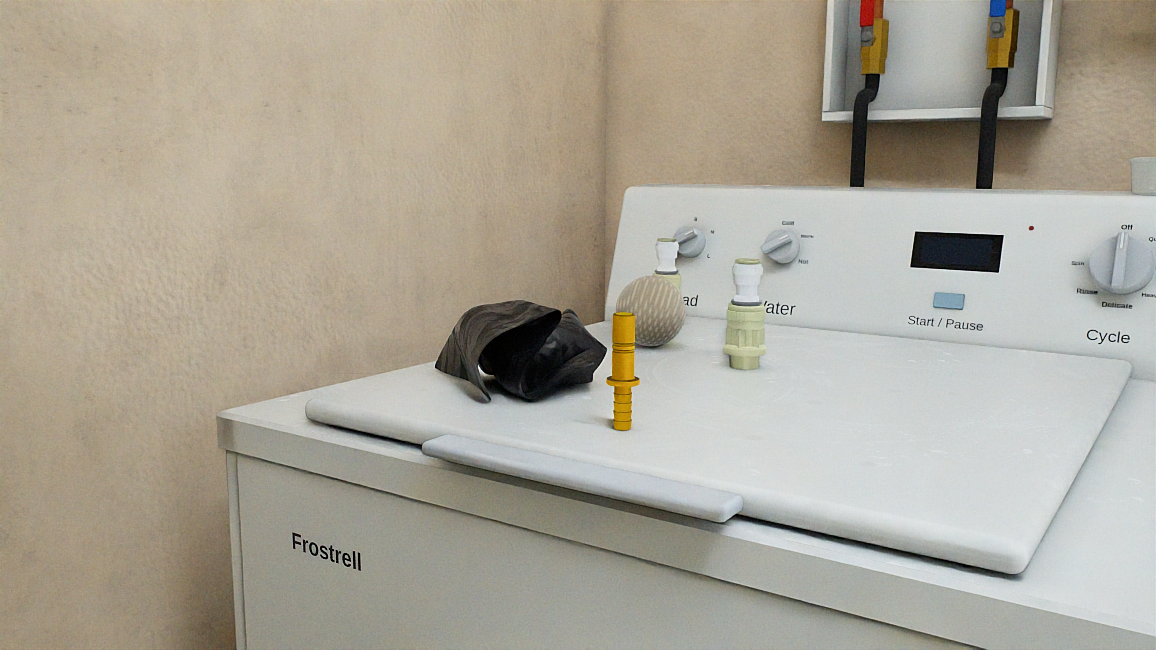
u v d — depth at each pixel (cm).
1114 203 94.9
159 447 91.3
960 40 118.9
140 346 88.8
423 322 119.8
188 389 93.3
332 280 107.0
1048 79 110.1
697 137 141.6
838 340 100.2
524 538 61.5
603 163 150.2
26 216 79.3
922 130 123.9
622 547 57.1
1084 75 113.0
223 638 99.5
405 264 116.3
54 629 84.6
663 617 56.4
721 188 119.1
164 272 90.1
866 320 106.0
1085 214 96.1
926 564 48.4
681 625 55.8
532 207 136.1
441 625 66.8
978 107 118.7
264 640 78.4
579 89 143.0
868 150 128.0
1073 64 113.5
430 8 115.7
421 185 117.3
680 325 94.4
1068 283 95.9
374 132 110.1
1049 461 59.0
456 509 64.3
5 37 76.7
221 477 97.4
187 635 95.9
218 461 96.9
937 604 47.1
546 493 59.8
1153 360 90.9
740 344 84.6
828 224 110.1
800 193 112.8
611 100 148.8
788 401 73.7
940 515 49.6
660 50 143.1
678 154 143.6
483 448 62.3
